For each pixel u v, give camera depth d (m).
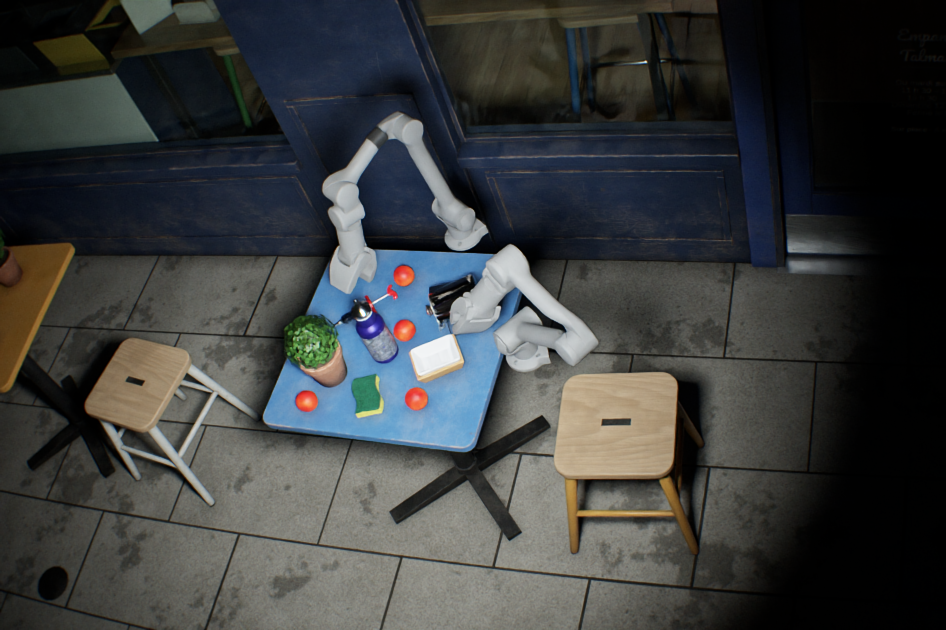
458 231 2.848
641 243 3.570
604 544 3.048
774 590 2.816
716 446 3.142
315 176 3.659
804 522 2.913
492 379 2.594
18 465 3.863
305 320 2.880
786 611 2.768
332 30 3.057
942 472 2.874
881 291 3.308
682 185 3.295
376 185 3.624
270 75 3.279
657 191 3.346
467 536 3.185
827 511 2.912
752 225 3.338
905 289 3.286
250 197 3.883
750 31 2.700
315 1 2.973
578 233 3.618
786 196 3.258
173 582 3.355
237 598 3.257
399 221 3.764
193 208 4.028
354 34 3.052
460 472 3.268
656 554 2.983
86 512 3.632
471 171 3.480
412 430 2.563
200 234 4.169
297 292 4.009
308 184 3.738
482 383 2.593
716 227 3.419
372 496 3.363
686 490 3.082
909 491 2.872
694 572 2.917
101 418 3.283
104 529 3.564
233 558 3.354
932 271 3.293
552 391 3.426
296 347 2.567
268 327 3.939
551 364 3.492
